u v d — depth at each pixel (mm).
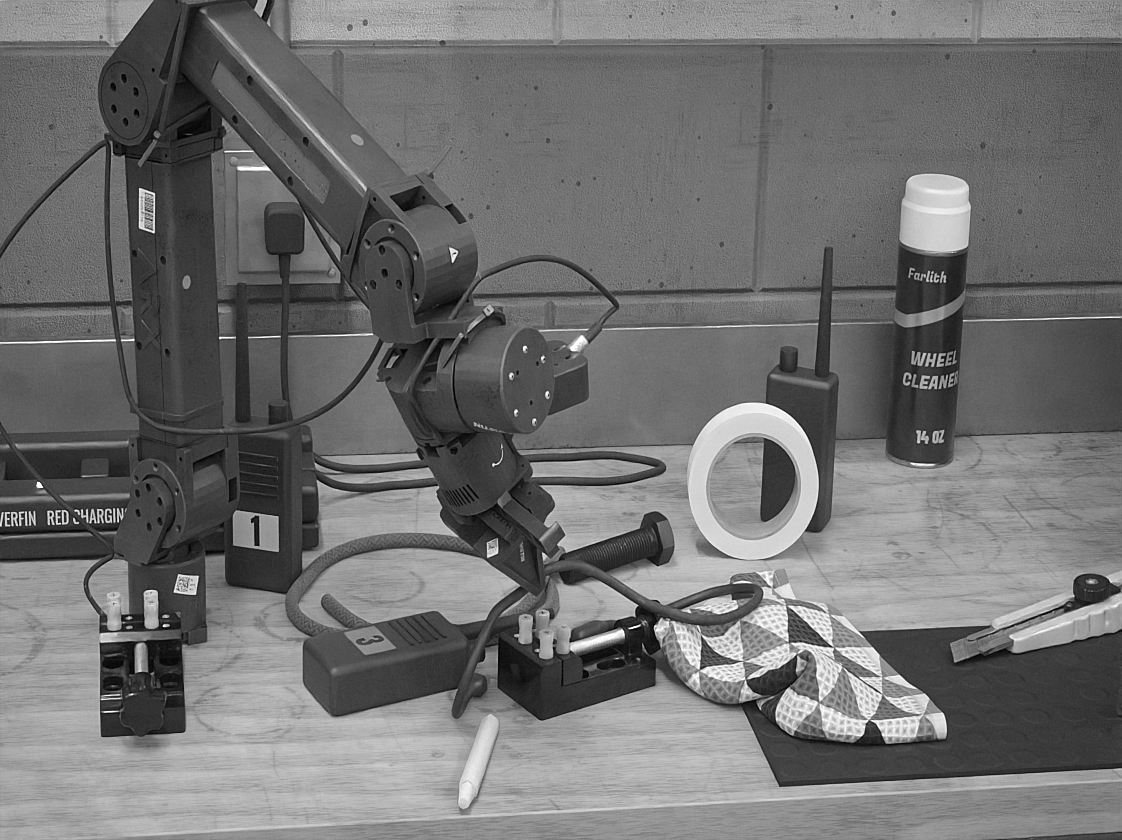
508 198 2242
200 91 1729
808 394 2090
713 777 1720
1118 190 2339
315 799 1674
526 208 2248
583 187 2251
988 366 2332
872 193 2299
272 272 2160
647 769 1728
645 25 2219
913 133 2289
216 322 1829
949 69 2278
